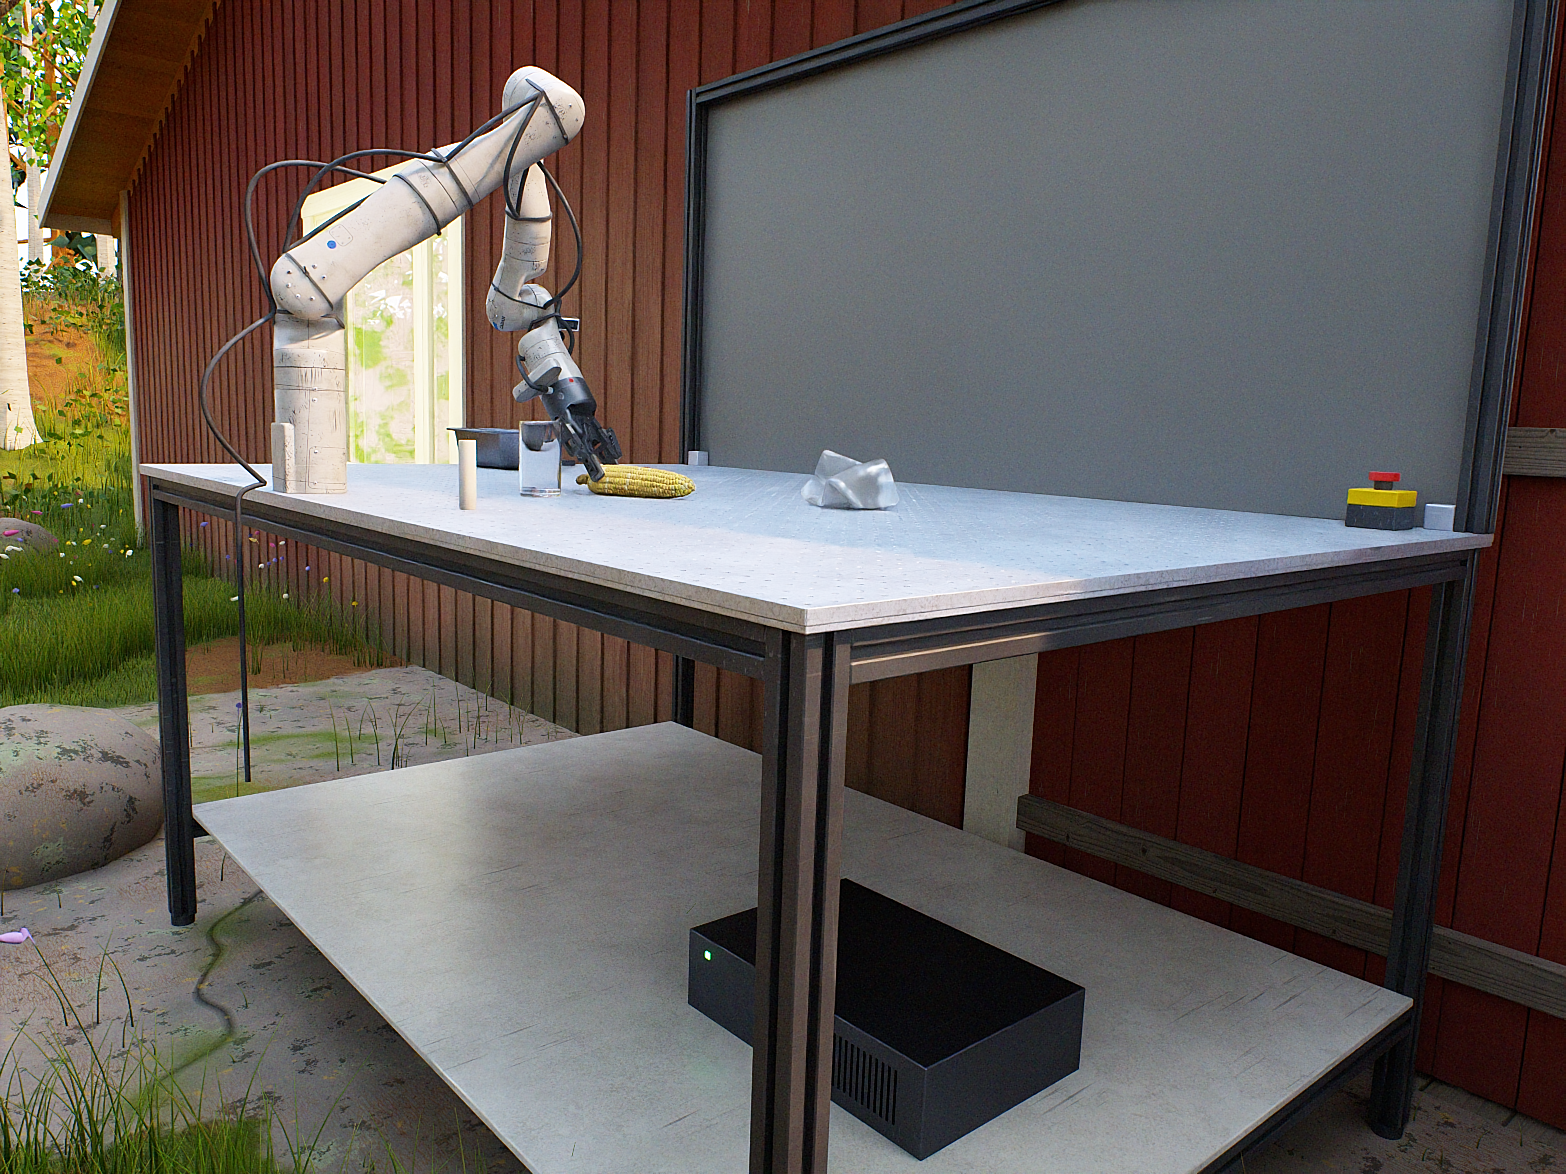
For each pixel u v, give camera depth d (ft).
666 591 2.869
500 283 5.848
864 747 9.042
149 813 8.769
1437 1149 5.572
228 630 17.275
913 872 6.856
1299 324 5.855
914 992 4.652
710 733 10.546
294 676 14.502
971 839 7.438
